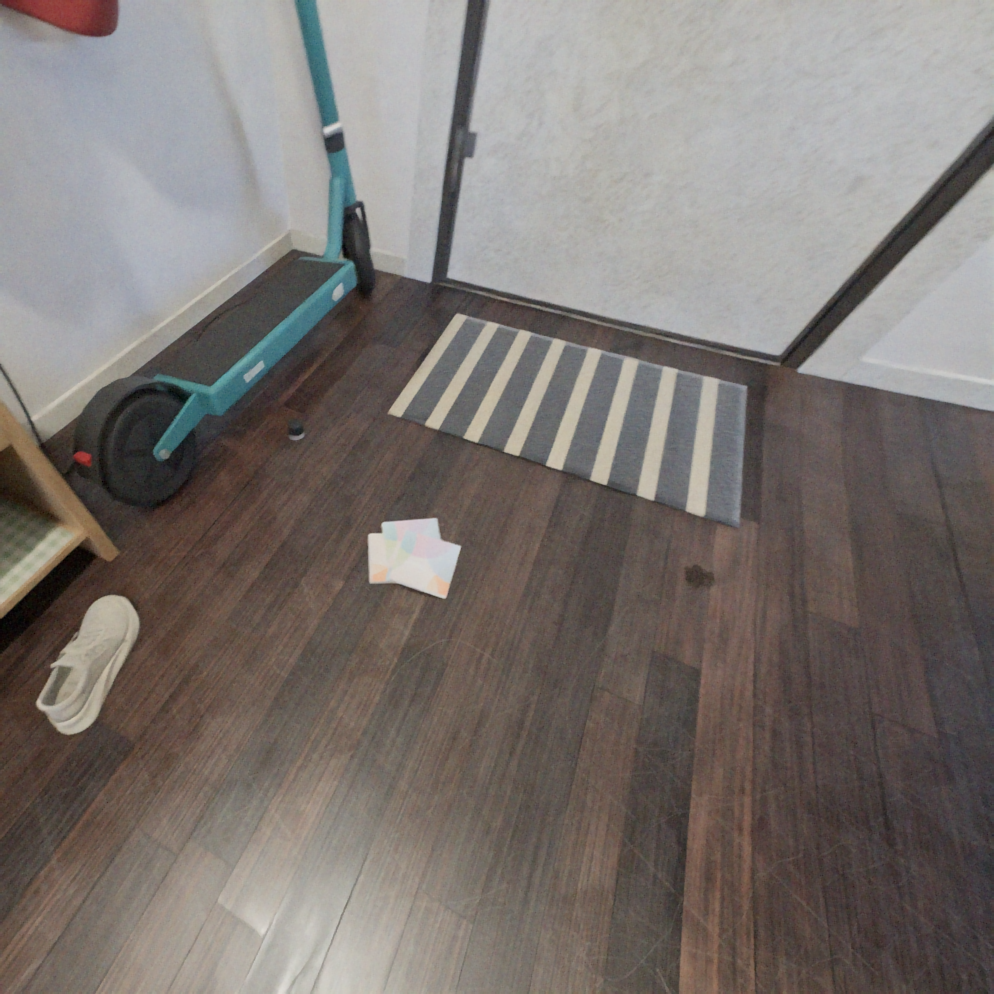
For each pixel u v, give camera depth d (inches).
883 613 31.06
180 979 20.98
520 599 31.55
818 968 21.46
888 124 33.90
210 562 33.23
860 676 28.70
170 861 23.32
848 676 28.69
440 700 27.76
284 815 24.41
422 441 40.14
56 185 34.17
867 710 27.60
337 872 23.05
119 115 36.28
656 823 24.26
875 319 40.56
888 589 32.07
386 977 20.97
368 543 34.14
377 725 26.95
